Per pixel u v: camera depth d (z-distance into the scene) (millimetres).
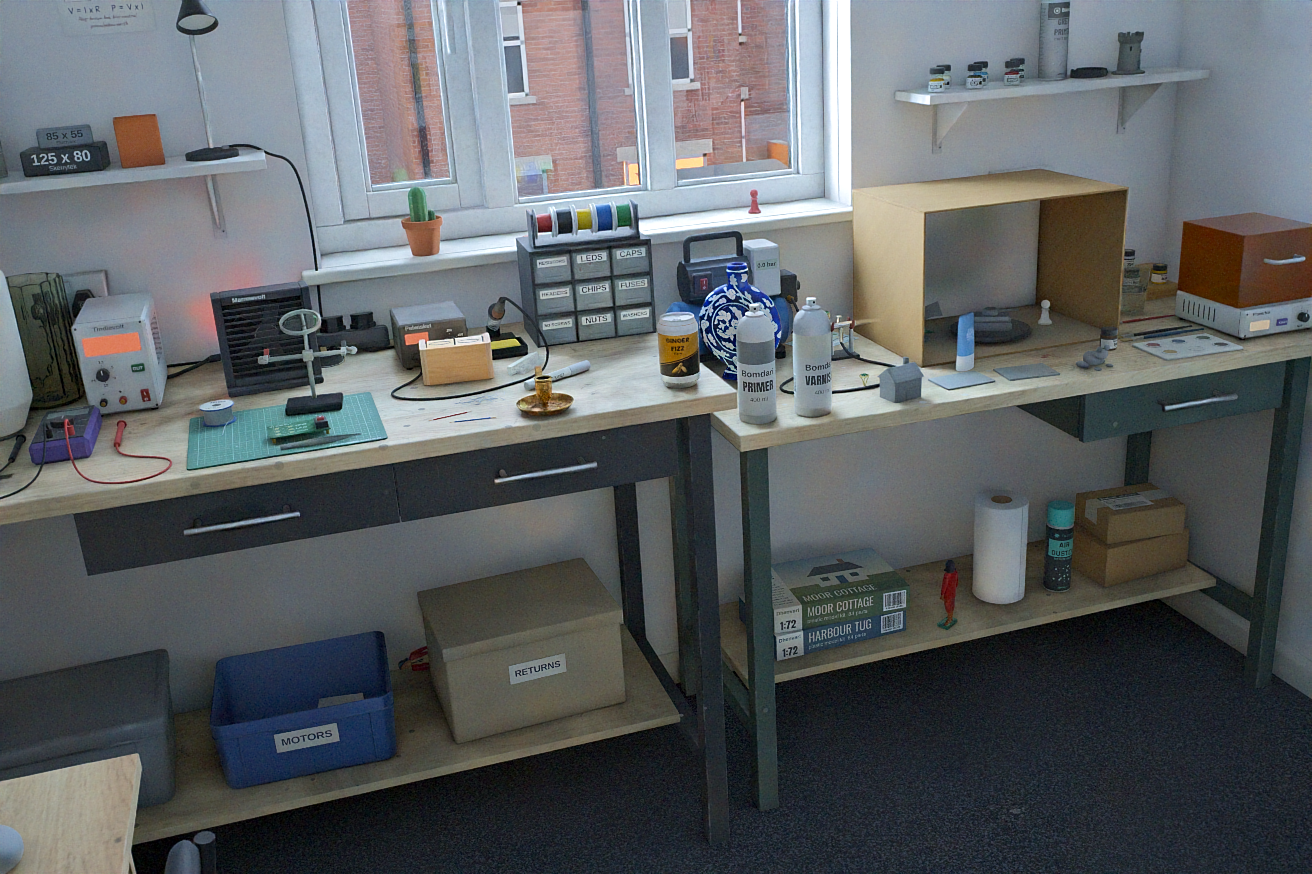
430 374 2141
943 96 2502
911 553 3008
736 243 2481
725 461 2781
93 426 1956
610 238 2323
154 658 2391
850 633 2631
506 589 2511
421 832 2447
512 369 2178
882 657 2606
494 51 2490
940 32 2618
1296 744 2551
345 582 2604
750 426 2160
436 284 2468
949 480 2975
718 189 2717
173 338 2352
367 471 1935
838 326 2488
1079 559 2869
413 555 2630
